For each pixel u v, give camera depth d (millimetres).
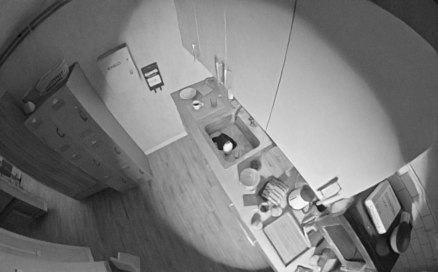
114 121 1556
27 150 831
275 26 428
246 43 612
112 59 1050
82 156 1201
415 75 135
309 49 371
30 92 579
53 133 839
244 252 1643
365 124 312
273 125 746
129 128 1874
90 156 1269
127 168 1737
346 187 452
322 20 279
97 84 1222
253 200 1151
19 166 813
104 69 1065
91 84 1177
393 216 351
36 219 1542
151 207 1977
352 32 229
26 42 408
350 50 261
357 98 307
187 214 1933
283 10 360
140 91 1598
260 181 1238
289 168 1209
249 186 1131
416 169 331
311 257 864
